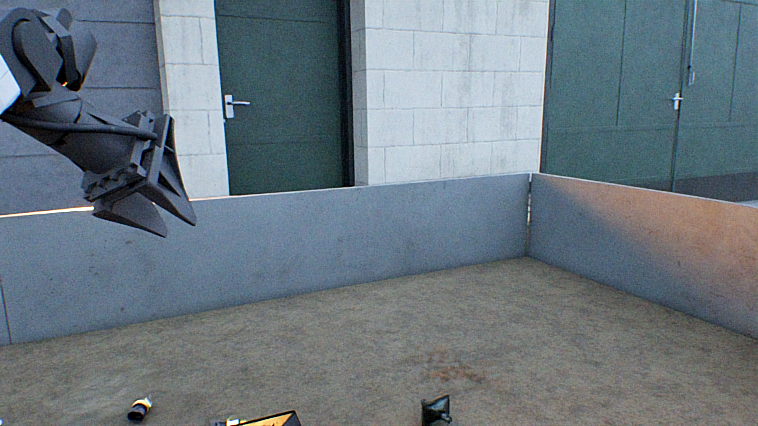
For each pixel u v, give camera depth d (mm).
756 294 1136
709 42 4859
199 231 1294
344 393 945
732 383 966
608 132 4496
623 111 4528
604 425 848
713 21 4834
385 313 1299
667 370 1018
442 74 3695
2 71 409
